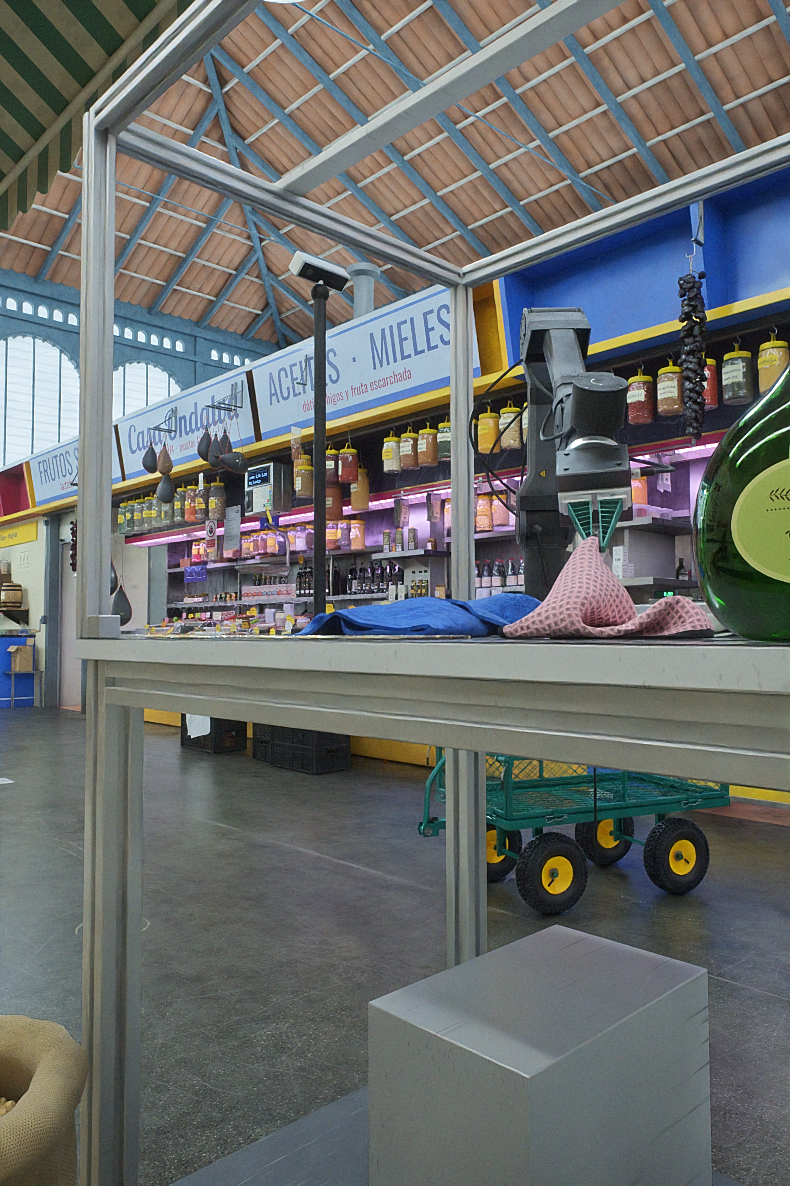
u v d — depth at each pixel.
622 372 4.841
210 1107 1.651
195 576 9.811
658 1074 0.933
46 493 9.964
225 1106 1.655
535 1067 0.792
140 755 1.001
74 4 1.969
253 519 8.043
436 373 5.306
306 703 0.723
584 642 0.525
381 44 12.354
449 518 6.525
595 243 4.584
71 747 6.816
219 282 18.247
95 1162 0.952
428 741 0.603
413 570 6.974
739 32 10.898
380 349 5.632
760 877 3.171
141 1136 1.557
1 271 16.286
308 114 14.090
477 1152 0.816
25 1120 0.620
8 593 10.812
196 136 14.611
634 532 5.052
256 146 15.074
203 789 4.981
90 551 0.998
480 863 1.417
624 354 4.526
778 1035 1.936
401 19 12.102
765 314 3.959
